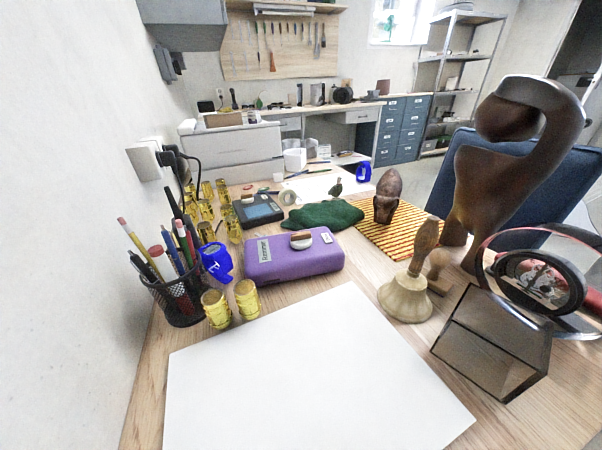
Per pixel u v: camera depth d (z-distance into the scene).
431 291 0.354
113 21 0.513
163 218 0.534
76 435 0.174
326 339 0.284
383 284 0.364
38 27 0.247
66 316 0.194
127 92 0.495
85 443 0.180
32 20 0.240
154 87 0.790
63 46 0.288
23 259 0.168
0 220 0.158
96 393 0.205
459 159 0.349
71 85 0.286
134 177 0.421
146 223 0.424
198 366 0.263
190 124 0.742
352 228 0.529
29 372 0.152
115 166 0.355
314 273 0.388
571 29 3.717
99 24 0.426
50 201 0.208
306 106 2.441
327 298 0.340
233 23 2.117
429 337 0.290
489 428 0.209
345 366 0.255
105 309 0.248
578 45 3.974
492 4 2.981
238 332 0.299
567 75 4.086
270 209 0.577
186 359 0.271
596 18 3.723
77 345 0.198
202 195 0.763
